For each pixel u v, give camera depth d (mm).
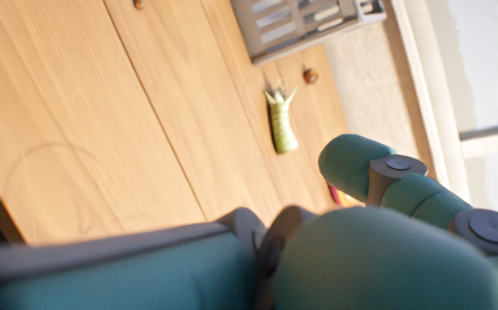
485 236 80
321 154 144
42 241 219
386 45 806
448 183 898
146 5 346
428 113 800
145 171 305
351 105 903
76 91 262
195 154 366
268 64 562
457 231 84
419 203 102
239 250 61
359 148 131
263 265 60
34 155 226
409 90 825
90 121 268
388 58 816
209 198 371
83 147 259
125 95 302
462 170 892
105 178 270
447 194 100
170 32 369
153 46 343
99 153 270
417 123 849
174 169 335
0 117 210
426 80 843
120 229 273
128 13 323
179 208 331
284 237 58
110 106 287
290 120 596
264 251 63
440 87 835
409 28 745
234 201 409
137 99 313
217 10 459
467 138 868
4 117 212
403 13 736
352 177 128
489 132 845
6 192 206
